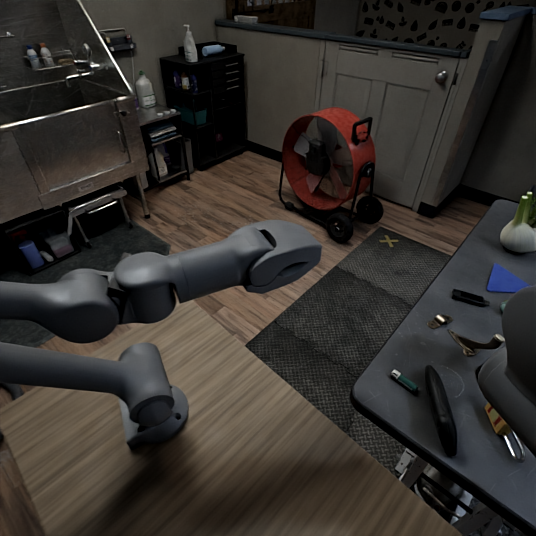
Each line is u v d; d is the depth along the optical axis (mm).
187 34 2648
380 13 4468
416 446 566
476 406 613
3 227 1989
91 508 517
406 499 527
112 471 554
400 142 2573
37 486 538
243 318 1925
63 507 517
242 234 485
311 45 2662
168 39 2900
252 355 719
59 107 2459
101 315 401
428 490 1176
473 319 764
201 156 3352
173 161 3244
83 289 399
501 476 530
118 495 529
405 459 1064
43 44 2199
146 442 583
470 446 563
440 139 2379
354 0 4467
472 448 560
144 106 2828
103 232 2517
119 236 2481
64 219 2197
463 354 695
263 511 514
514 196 2681
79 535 492
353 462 565
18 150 1836
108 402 641
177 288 433
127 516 509
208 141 3277
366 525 502
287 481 544
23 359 420
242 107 3306
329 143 2299
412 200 2726
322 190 2765
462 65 2099
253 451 578
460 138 2294
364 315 1932
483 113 2443
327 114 2223
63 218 2202
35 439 591
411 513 513
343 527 500
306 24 3916
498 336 634
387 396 627
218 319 1919
